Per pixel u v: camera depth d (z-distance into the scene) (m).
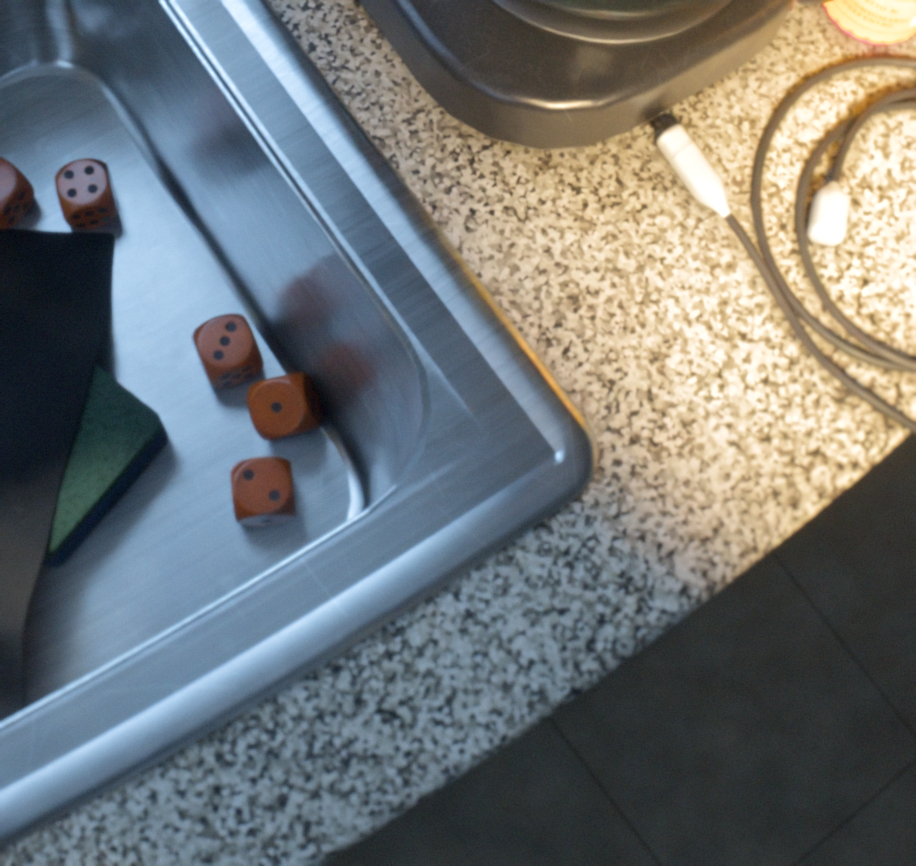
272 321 0.654
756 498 0.447
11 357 0.627
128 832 0.381
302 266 0.554
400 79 0.542
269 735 0.401
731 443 0.458
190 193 0.685
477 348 0.476
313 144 0.522
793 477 0.451
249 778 0.392
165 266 0.687
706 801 1.147
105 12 0.669
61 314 0.657
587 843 1.127
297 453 0.633
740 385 0.471
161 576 0.597
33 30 0.728
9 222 0.688
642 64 0.496
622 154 0.524
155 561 0.601
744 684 1.213
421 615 0.425
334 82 0.541
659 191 0.515
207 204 0.661
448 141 0.526
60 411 0.607
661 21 0.502
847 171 0.521
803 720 1.190
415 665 0.415
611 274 0.495
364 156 0.518
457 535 0.437
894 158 0.524
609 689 1.214
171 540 0.607
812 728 1.185
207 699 0.404
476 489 0.447
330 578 0.429
